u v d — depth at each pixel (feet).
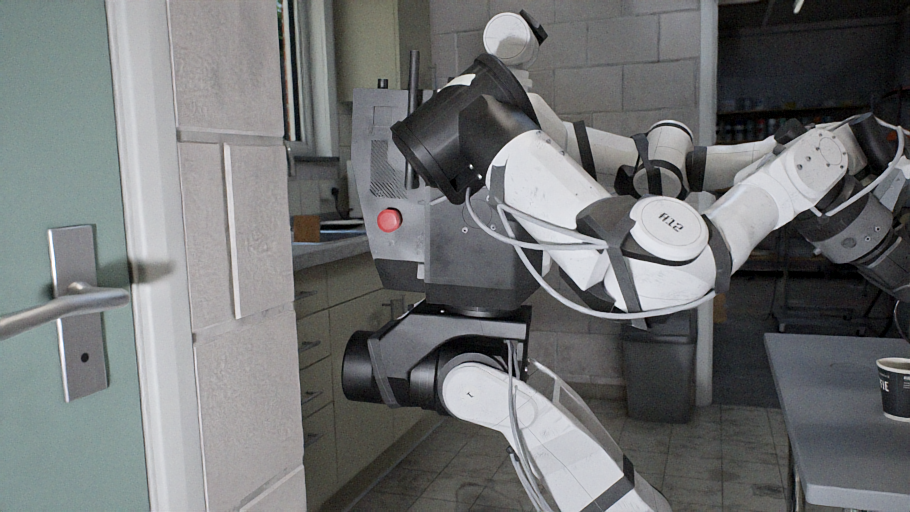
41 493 1.913
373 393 3.537
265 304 2.774
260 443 2.754
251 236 2.685
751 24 23.015
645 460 8.823
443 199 3.011
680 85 10.258
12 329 1.615
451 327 3.386
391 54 10.251
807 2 20.059
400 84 10.272
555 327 11.323
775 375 4.167
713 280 2.319
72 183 1.991
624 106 10.548
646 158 3.773
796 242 22.416
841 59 22.808
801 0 18.402
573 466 3.431
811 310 16.363
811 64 23.100
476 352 3.419
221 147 2.539
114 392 2.141
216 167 2.488
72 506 2.006
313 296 6.604
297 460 3.036
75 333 1.988
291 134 10.543
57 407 1.956
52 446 1.943
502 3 10.935
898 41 21.976
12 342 1.827
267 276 2.784
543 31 3.401
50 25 1.918
